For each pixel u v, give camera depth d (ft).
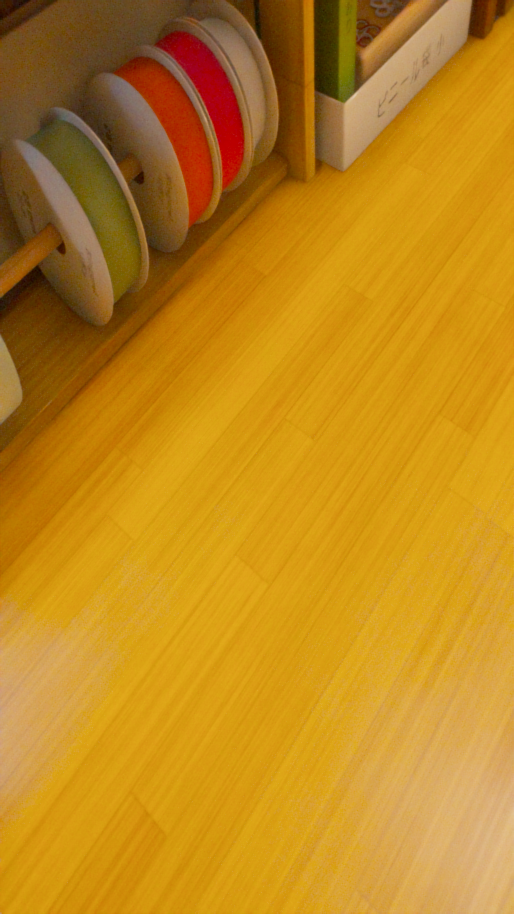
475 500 1.249
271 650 1.136
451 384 1.394
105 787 1.047
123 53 1.674
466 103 1.911
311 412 1.389
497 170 1.743
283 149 1.780
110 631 1.180
